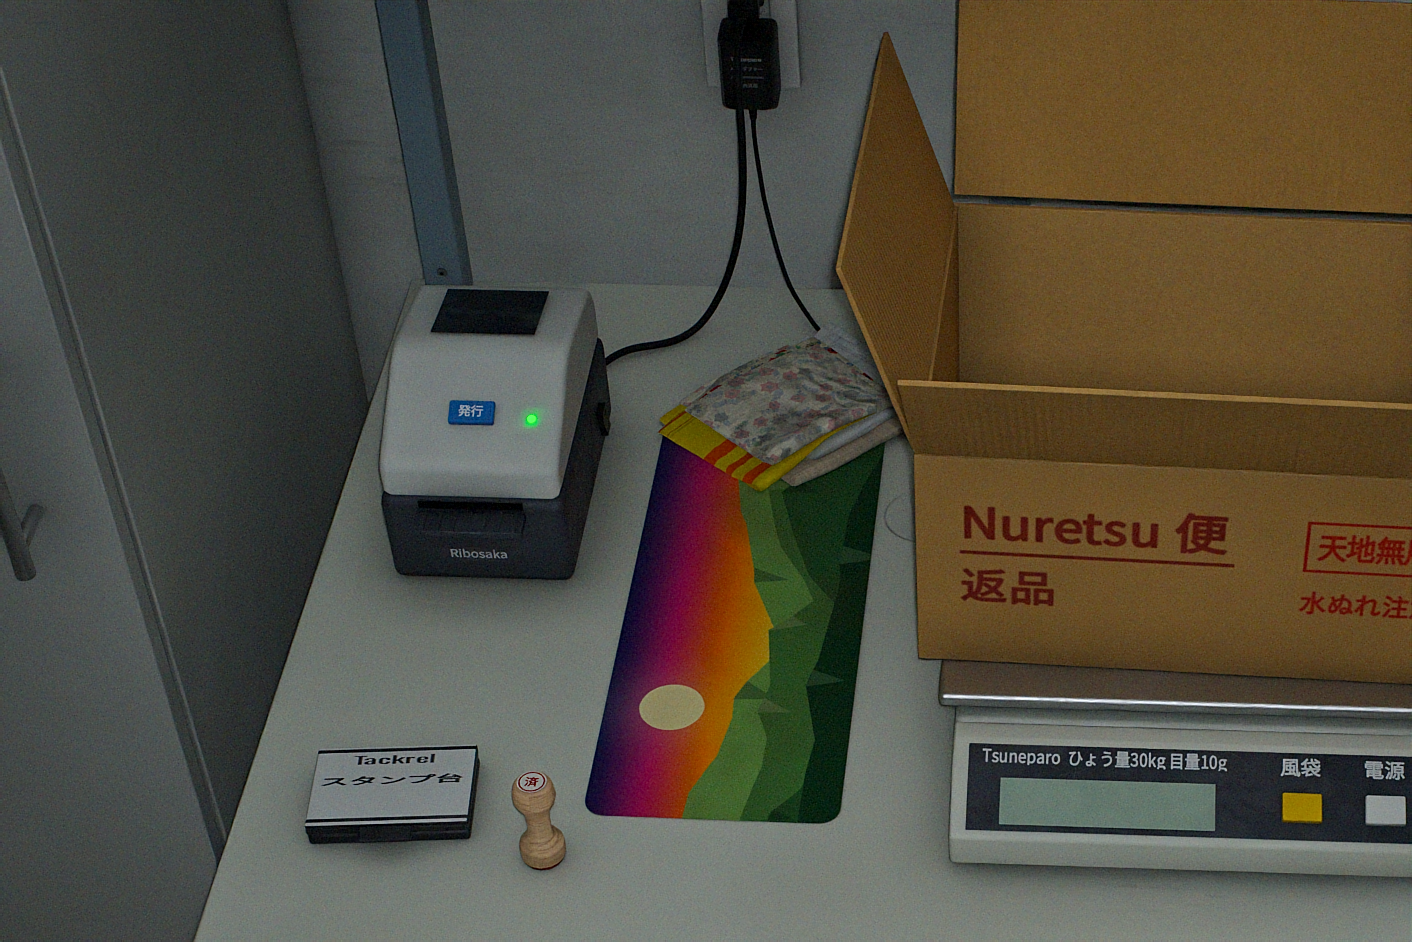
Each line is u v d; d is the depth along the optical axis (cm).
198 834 186.7
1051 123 171.0
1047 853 162.3
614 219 210.7
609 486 190.3
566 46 200.0
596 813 167.7
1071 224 173.6
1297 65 168.4
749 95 197.8
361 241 213.3
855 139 204.5
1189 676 165.6
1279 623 162.3
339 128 206.0
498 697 175.3
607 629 179.8
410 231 212.4
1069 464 155.0
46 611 172.3
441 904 162.6
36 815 186.2
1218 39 168.1
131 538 170.2
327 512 213.0
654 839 166.3
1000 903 162.5
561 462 177.4
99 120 161.2
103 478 164.6
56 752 181.6
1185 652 164.6
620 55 200.3
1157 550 159.0
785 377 196.2
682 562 184.3
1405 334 177.5
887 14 196.8
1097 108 170.4
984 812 162.1
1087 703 164.3
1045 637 164.7
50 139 153.7
